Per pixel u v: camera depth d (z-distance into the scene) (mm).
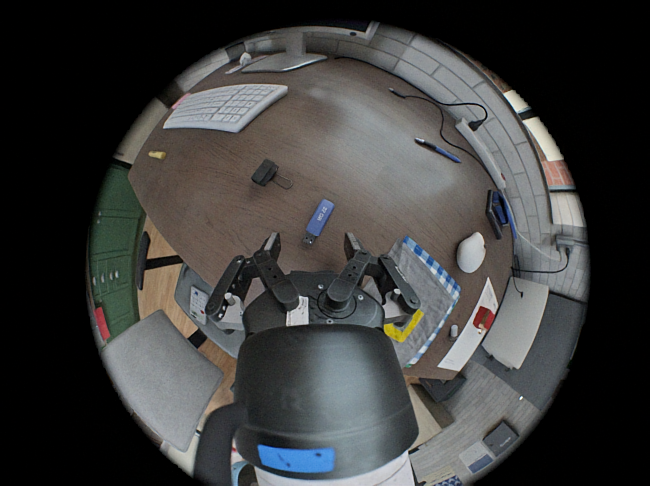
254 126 123
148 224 537
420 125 157
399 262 187
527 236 238
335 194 164
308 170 154
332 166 157
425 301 206
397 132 156
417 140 160
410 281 194
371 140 155
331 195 164
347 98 131
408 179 174
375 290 188
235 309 71
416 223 186
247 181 143
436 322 220
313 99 125
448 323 234
